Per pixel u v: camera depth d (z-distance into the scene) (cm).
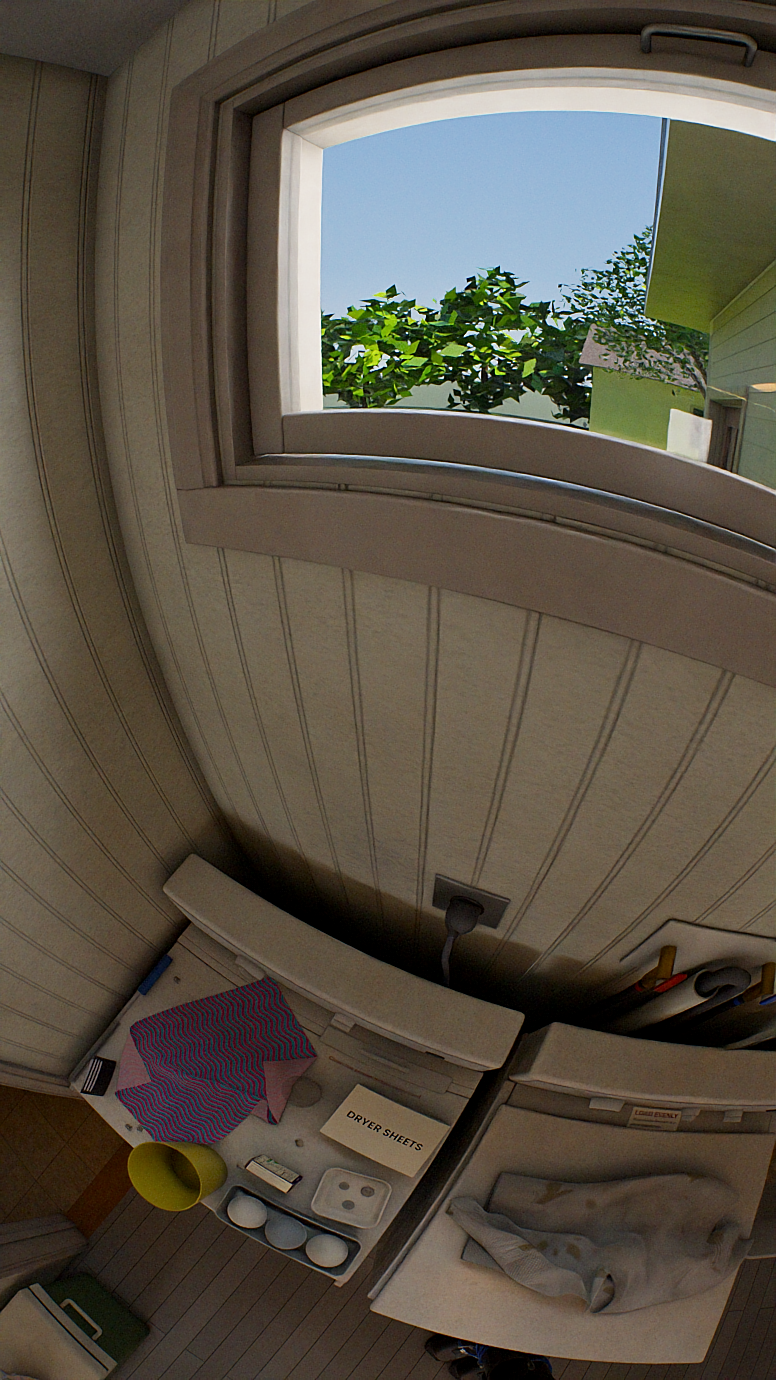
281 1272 38.9
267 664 51.7
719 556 23.8
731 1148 29.6
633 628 28.6
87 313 30.3
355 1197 35.5
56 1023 46.3
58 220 17.8
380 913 82.6
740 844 34.8
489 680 38.7
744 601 23.2
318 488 34.8
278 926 67.7
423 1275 20.5
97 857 59.1
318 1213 31.1
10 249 15.6
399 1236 31.8
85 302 29.1
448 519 30.6
